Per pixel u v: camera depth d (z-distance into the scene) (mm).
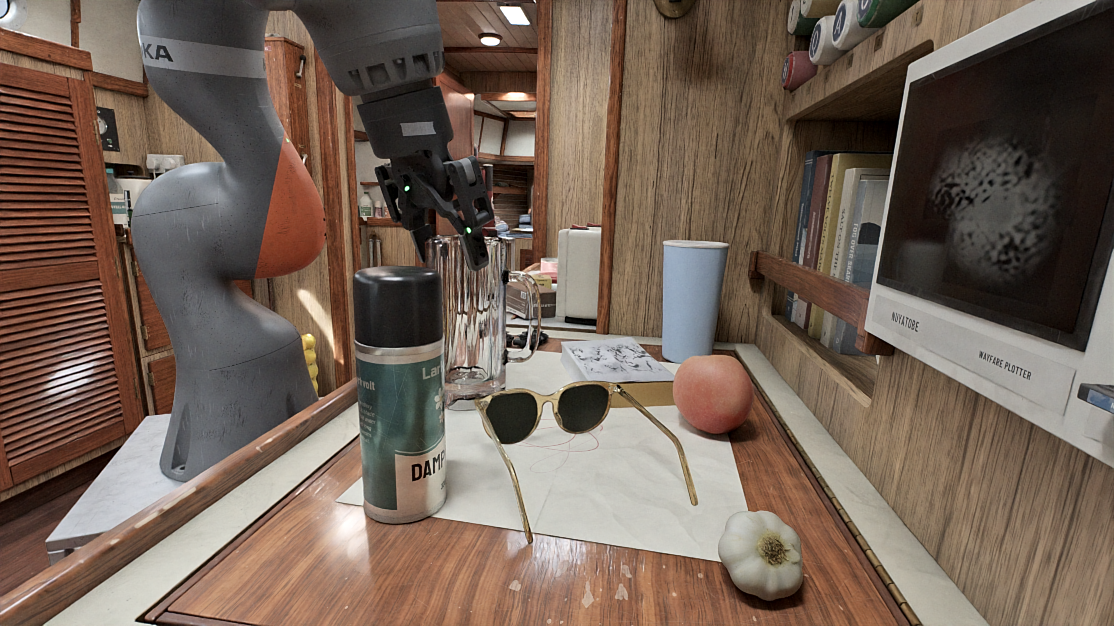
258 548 326
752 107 781
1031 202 236
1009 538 273
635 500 391
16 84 1516
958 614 292
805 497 405
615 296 873
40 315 1620
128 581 295
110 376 1859
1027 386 233
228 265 727
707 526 363
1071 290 212
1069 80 219
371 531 346
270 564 312
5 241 1515
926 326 316
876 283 384
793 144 761
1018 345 241
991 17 314
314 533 342
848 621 284
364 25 389
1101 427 196
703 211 823
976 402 306
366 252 3997
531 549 334
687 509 382
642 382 567
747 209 813
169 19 609
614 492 401
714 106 788
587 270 911
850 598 301
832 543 350
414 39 408
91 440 1796
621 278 865
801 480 430
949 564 321
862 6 465
